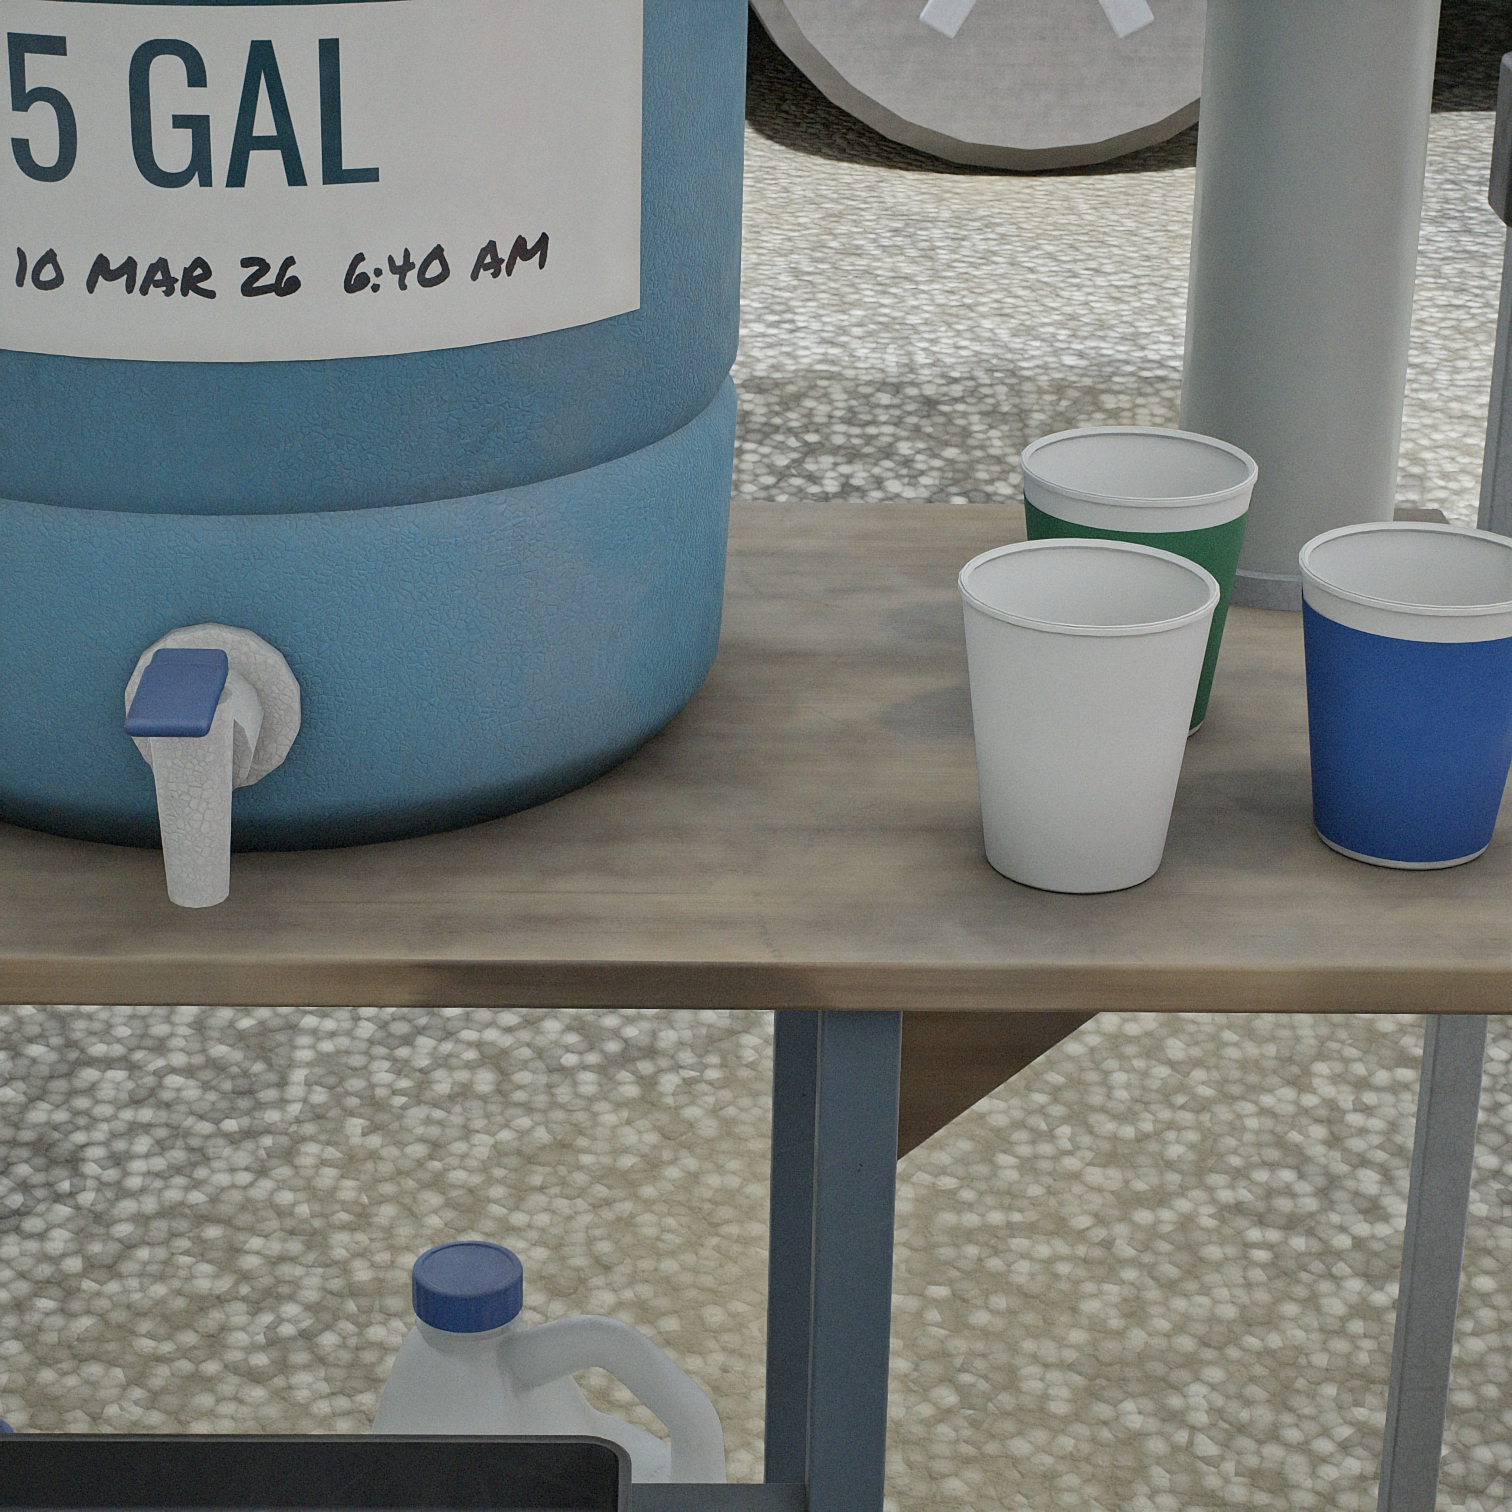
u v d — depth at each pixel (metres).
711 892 1.128
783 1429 1.612
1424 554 1.179
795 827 1.175
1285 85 1.303
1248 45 1.307
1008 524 1.457
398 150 1.048
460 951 1.086
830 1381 1.157
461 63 1.046
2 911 1.106
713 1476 1.432
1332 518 1.366
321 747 1.118
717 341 1.179
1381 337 1.345
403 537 1.096
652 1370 1.421
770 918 1.111
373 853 1.150
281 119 1.035
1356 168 1.313
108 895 1.118
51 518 1.091
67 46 1.026
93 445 1.075
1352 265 1.327
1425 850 1.147
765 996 1.089
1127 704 1.097
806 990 1.088
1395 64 1.303
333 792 1.126
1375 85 1.302
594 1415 1.495
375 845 1.156
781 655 1.318
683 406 1.160
